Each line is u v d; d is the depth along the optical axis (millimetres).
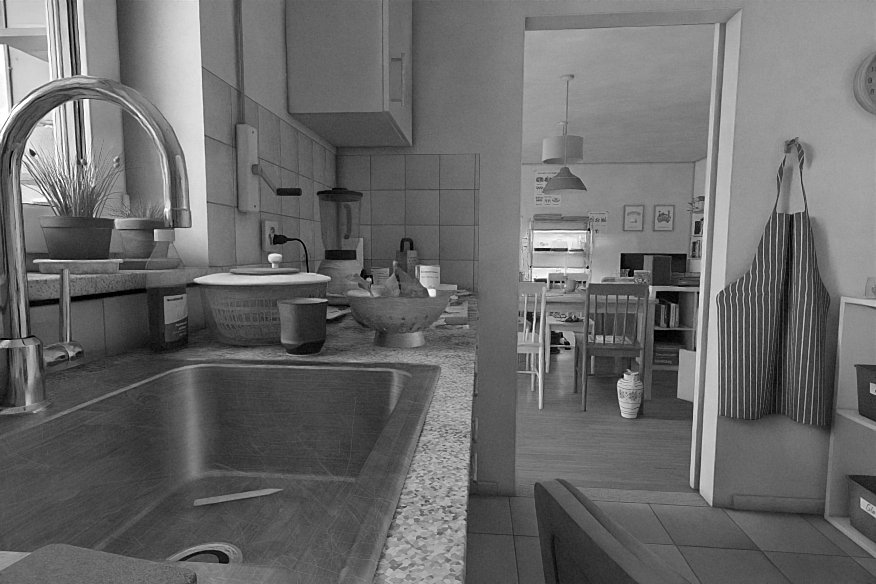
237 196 1263
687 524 1970
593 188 7607
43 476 516
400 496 366
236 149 1250
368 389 750
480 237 2093
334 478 754
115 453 615
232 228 1240
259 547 582
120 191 1085
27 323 541
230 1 1218
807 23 1911
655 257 4497
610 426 3052
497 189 2069
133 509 641
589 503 555
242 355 844
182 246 1135
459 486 382
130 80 1111
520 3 1996
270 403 764
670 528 1940
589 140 6037
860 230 1959
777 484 2074
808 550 1810
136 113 498
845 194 1952
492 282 2105
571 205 7659
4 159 516
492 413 2155
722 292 2025
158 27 1095
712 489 2103
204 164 1113
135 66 1107
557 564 620
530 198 7704
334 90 1558
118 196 1080
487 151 2059
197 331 1083
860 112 1922
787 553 1791
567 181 3757
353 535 312
